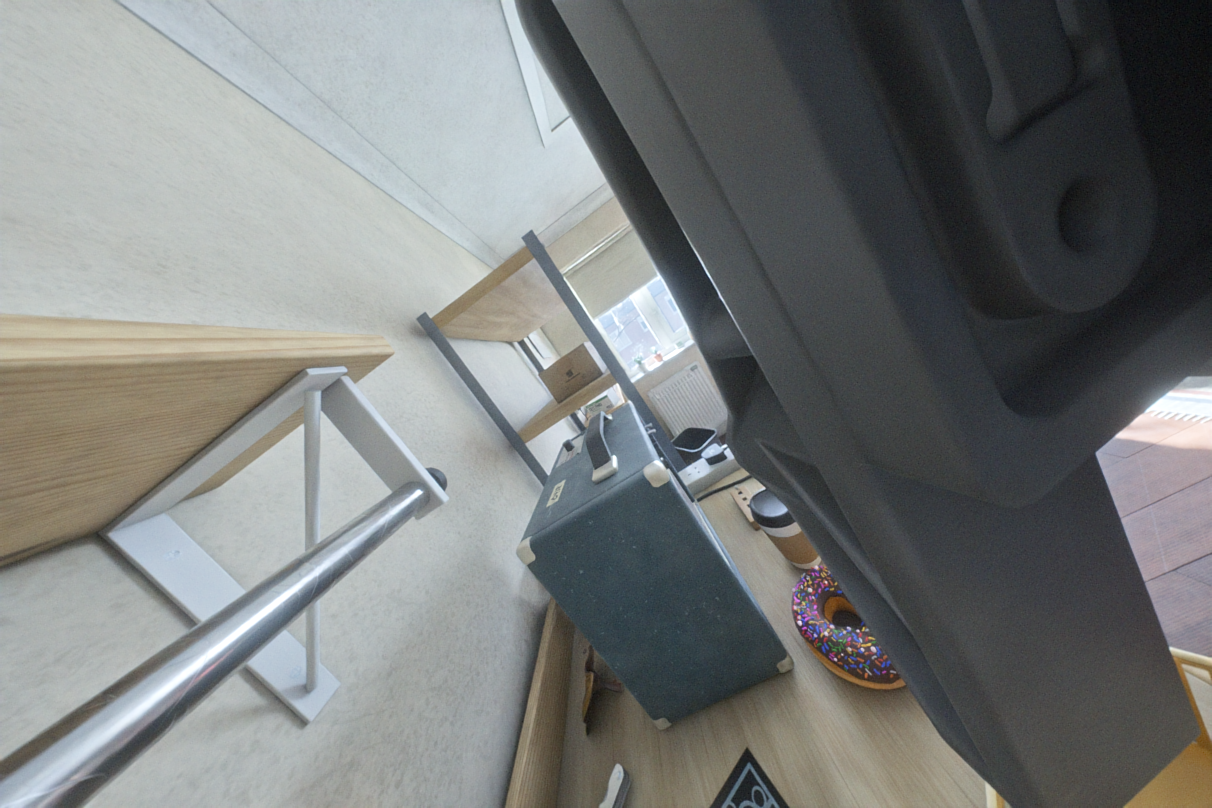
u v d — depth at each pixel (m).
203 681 0.093
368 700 0.257
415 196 1.190
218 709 0.193
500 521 0.551
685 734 0.300
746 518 0.496
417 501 0.200
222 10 0.566
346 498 0.337
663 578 0.269
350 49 0.717
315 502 0.196
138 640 0.182
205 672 0.094
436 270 1.028
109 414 0.113
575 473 0.365
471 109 1.027
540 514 0.313
